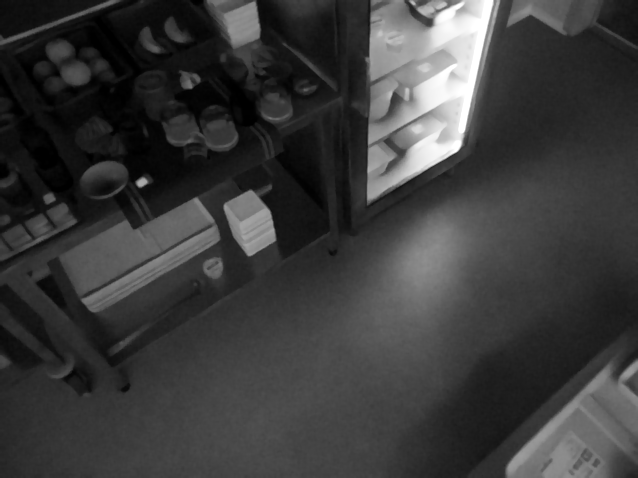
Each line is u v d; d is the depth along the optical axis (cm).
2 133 147.7
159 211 148.8
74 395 204.6
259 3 188.0
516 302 225.9
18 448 194.2
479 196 258.3
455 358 212.0
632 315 222.6
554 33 330.2
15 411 201.5
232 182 238.1
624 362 117.8
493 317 222.0
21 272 135.1
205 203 231.5
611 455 107.0
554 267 235.6
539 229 247.1
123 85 160.8
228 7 176.9
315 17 160.8
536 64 313.7
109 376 191.6
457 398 203.2
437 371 209.1
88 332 197.7
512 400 202.8
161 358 212.7
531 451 107.2
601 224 248.6
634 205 254.8
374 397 203.4
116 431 197.0
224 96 167.3
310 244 219.8
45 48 169.7
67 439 195.6
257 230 207.8
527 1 336.0
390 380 207.1
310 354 213.1
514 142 278.5
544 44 324.2
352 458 191.3
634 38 316.3
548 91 300.5
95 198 139.6
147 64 176.4
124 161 151.9
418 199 257.4
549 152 274.3
